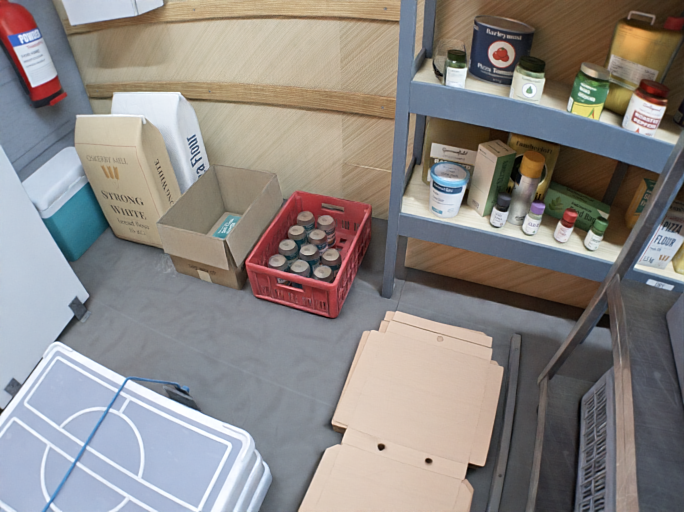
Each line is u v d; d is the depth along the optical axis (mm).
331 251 1325
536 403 1056
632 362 544
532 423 1015
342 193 1609
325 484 875
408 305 1321
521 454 955
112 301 1349
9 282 969
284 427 1041
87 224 1513
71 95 1557
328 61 1226
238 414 1066
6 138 1302
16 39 1112
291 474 950
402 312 1302
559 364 881
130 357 1189
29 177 1369
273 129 1493
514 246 1016
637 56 730
